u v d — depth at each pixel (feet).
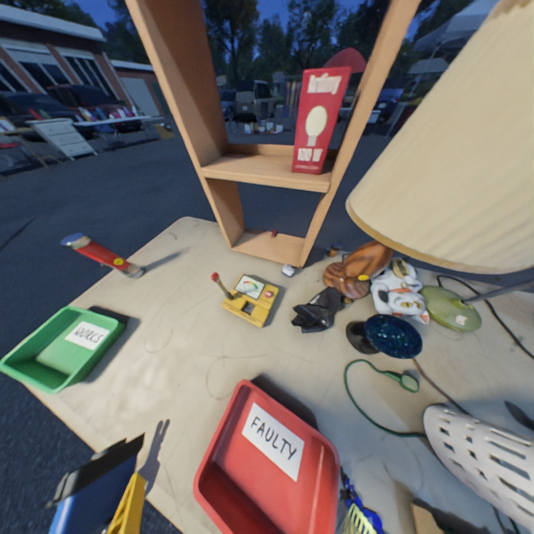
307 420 0.827
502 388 0.893
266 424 0.813
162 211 6.919
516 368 0.954
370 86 0.446
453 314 1.098
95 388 0.943
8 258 5.072
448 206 0.408
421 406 0.851
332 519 0.569
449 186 0.392
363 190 0.644
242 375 0.967
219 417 0.843
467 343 1.055
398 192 0.494
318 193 7.736
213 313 1.249
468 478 0.616
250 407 0.860
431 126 0.405
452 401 0.850
